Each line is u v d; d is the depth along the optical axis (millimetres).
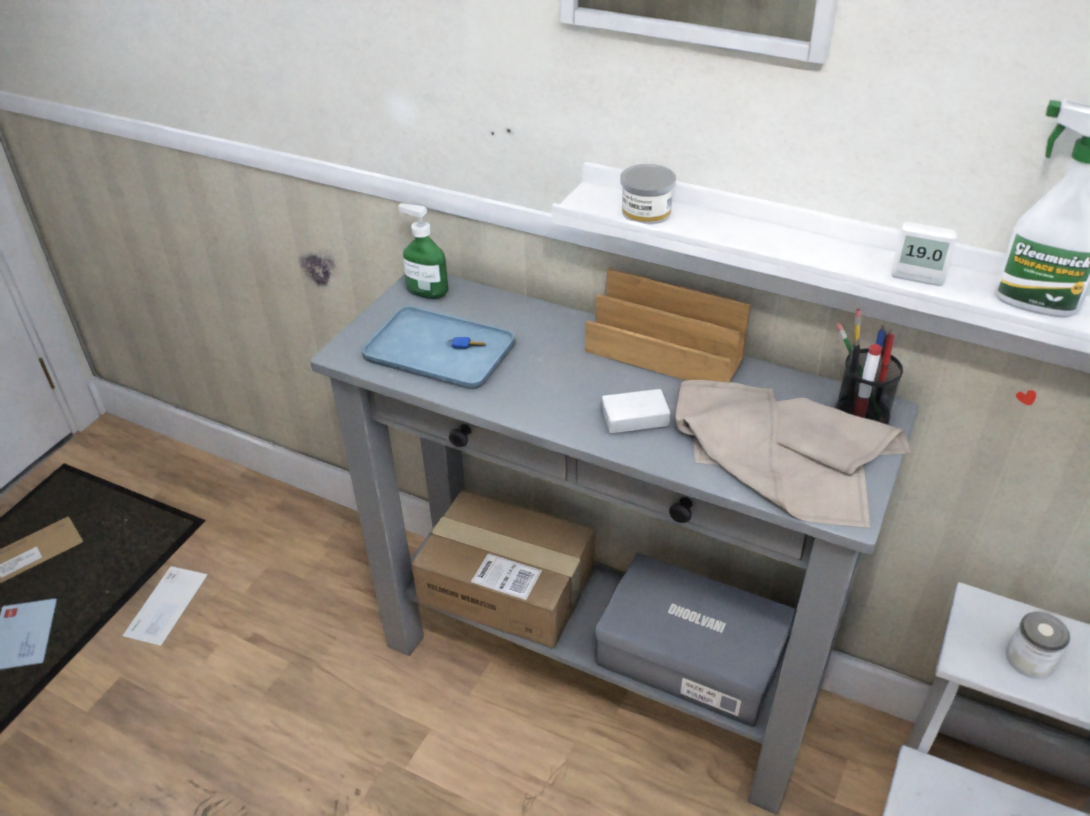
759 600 1787
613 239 1571
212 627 2153
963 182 1261
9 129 2162
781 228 1404
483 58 1486
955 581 1678
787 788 1836
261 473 2525
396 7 1501
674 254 1533
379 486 1752
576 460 1485
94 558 2304
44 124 2091
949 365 1432
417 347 1593
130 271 2275
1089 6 1071
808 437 1384
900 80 1221
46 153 2151
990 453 1490
